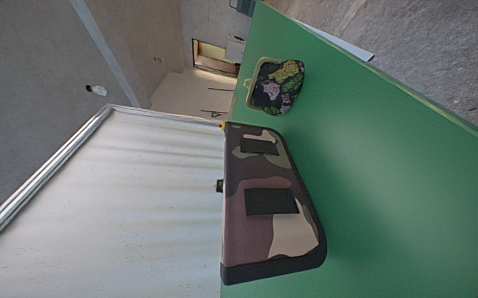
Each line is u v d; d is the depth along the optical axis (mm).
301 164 158
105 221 604
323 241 110
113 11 1400
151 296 510
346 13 893
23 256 484
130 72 1626
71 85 1085
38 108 900
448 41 474
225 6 3317
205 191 799
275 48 279
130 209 651
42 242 514
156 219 661
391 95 84
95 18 1113
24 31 796
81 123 1203
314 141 142
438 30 499
